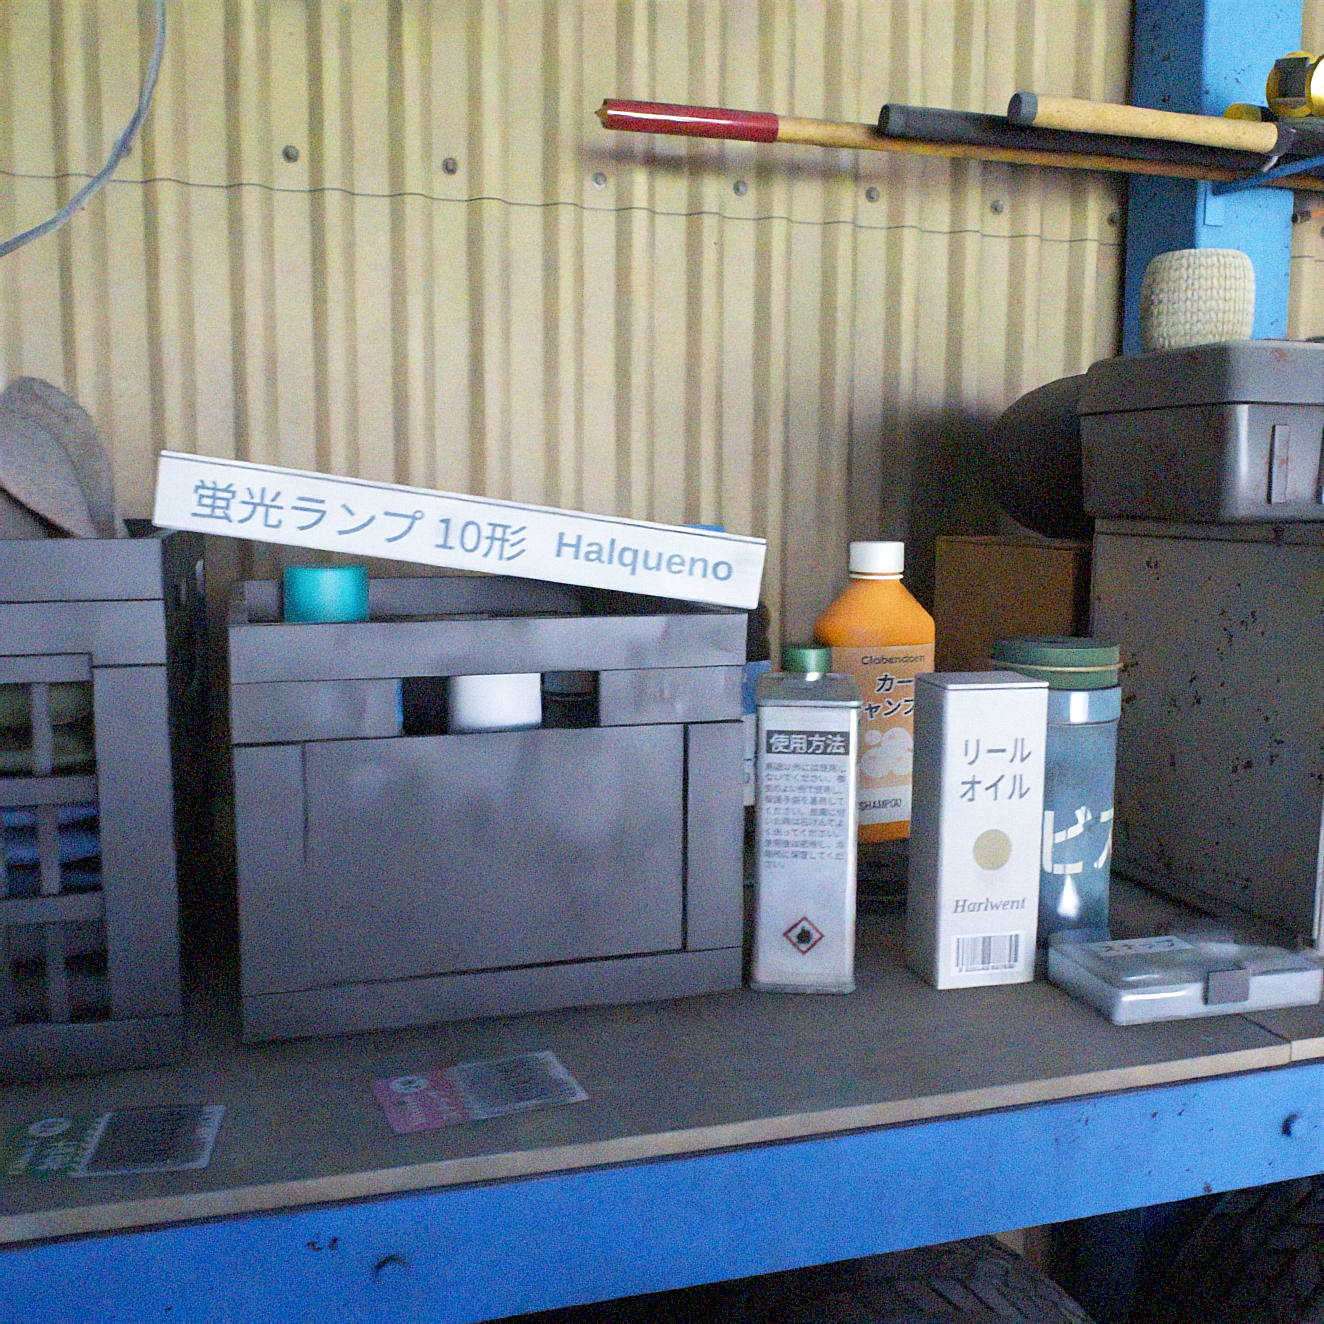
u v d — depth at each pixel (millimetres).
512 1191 584
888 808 1106
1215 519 851
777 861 769
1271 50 1377
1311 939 823
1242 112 1274
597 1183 595
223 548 1283
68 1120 610
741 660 746
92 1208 538
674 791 750
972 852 773
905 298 1430
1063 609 1100
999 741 767
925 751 788
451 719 765
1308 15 1536
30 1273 530
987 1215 657
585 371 1361
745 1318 1125
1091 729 835
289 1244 558
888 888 920
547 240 1328
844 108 1383
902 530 1463
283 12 1236
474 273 1309
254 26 1215
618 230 1348
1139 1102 674
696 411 1387
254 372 1254
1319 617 796
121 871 646
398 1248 572
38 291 1209
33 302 1209
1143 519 929
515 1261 588
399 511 773
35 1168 566
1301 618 810
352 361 1289
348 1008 705
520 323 1336
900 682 1096
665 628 730
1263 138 1215
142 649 641
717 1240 616
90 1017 683
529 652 709
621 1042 706
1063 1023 733
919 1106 643
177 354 1233
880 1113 638
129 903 649
